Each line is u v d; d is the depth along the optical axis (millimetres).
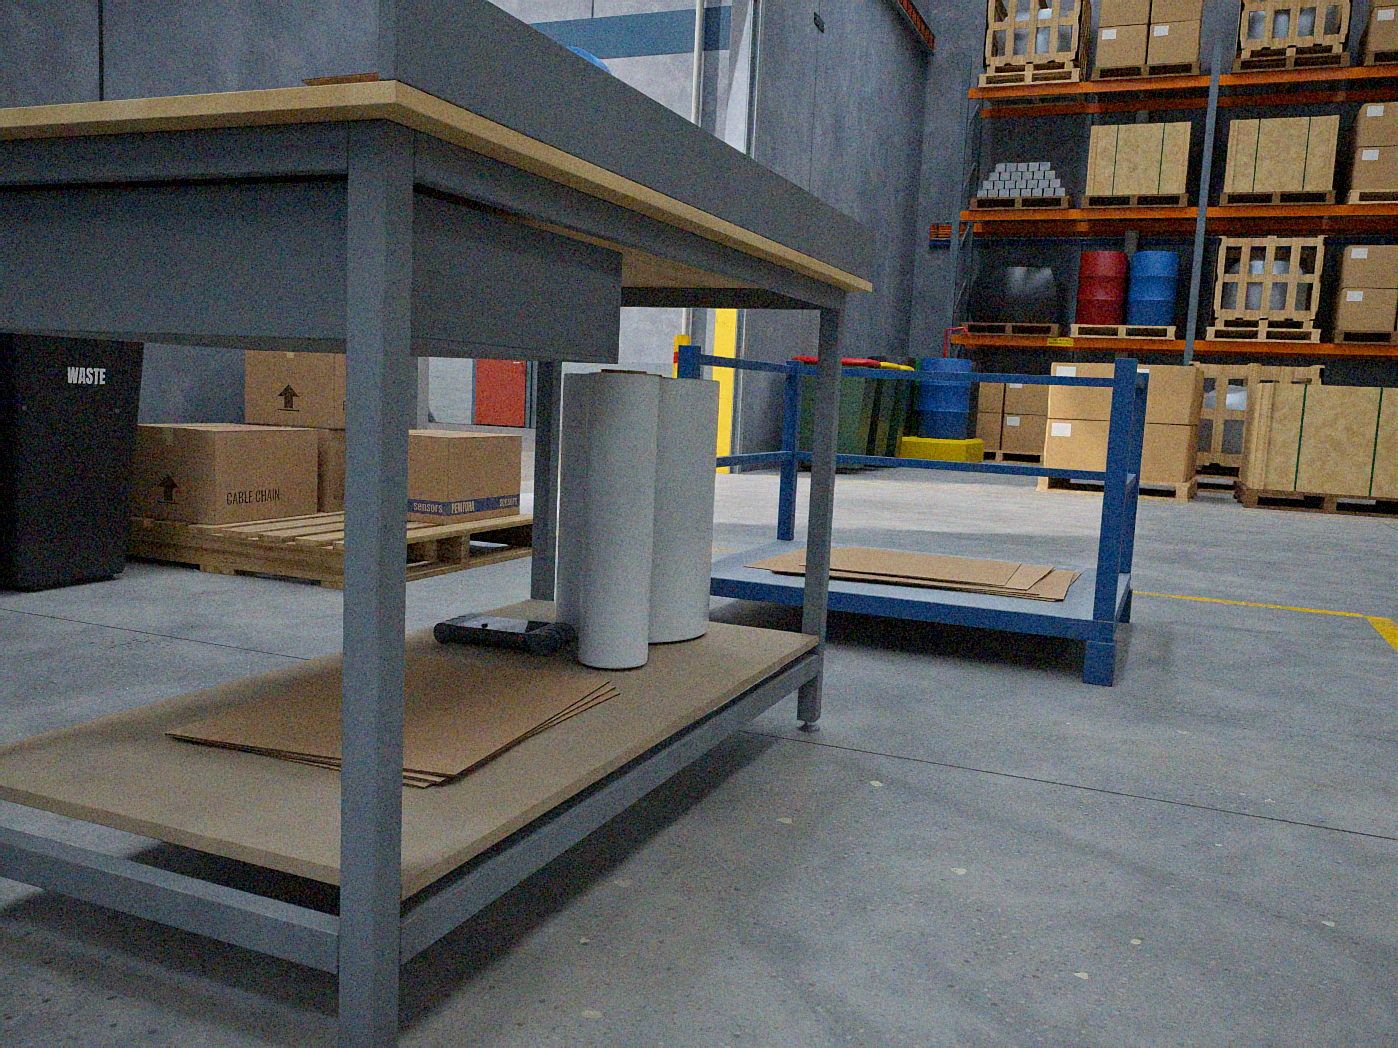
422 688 1708
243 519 4004
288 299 1070
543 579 2541
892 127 13939
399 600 1033
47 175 1114
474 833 1207
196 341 1353
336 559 3636
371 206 972
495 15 1021
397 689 1042
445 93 965
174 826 1188
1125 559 3705
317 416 4391
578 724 1616
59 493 3389
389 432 999
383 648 1018
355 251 983
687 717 1697
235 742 1424
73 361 3361
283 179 1286
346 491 1009
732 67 9560
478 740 1473
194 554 3865
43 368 3277
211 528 3828
